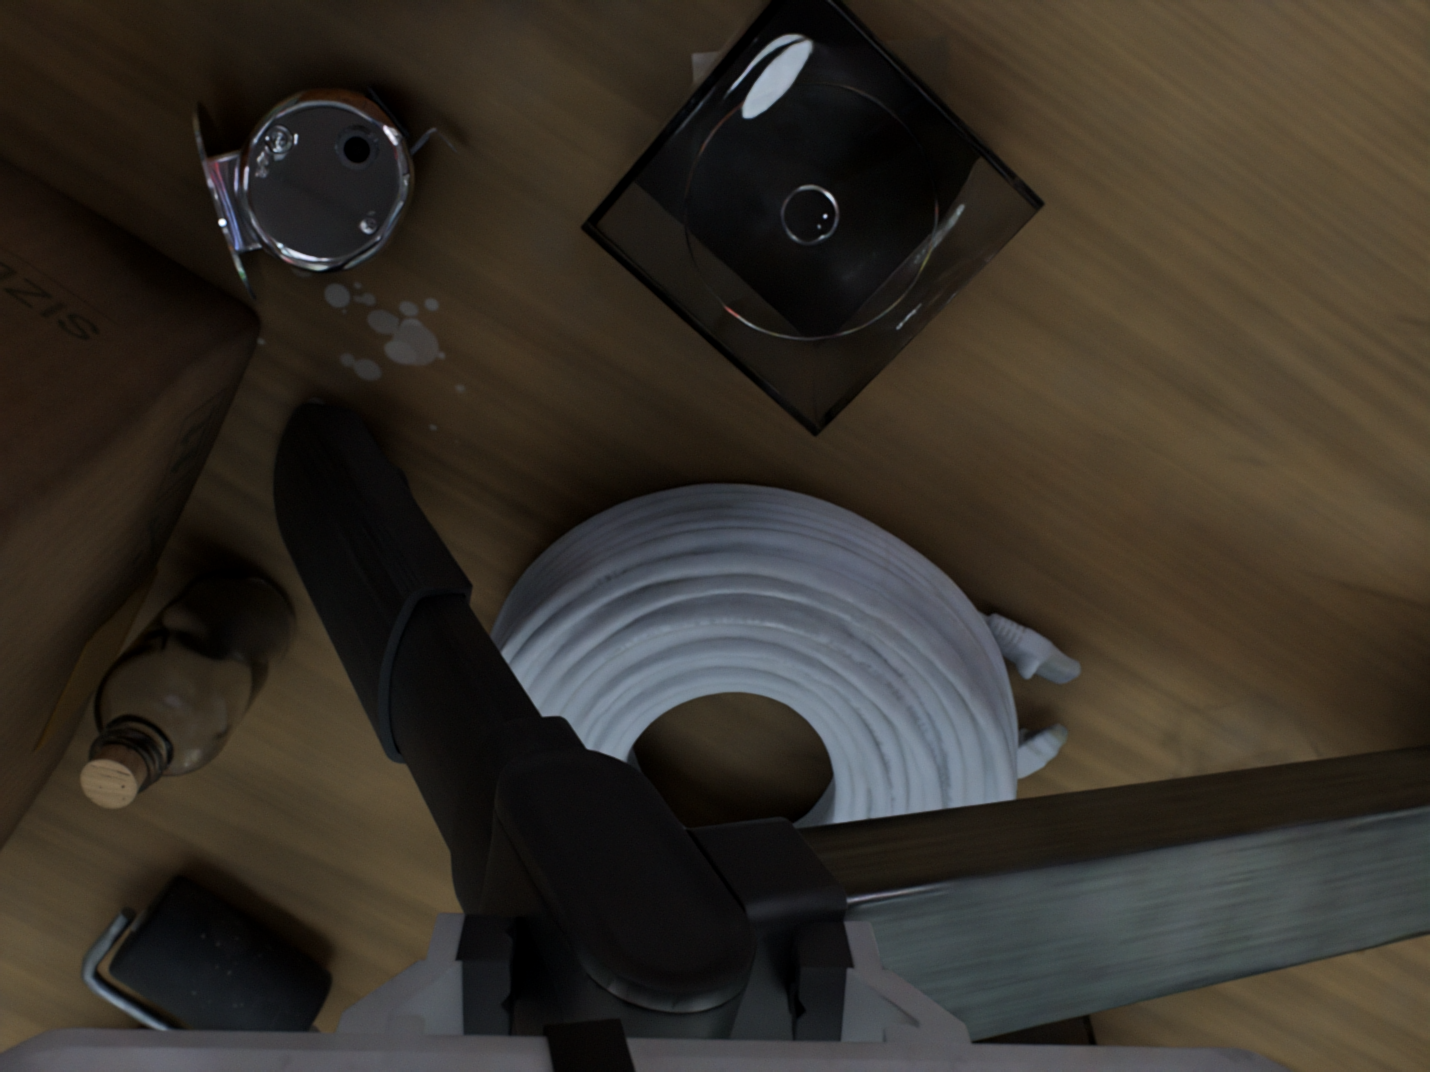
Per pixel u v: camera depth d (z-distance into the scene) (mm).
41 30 403
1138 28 385
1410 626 451
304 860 513
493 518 455
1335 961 504
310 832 508
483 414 441
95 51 405
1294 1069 524
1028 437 433
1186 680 463
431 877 513
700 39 393
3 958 540
